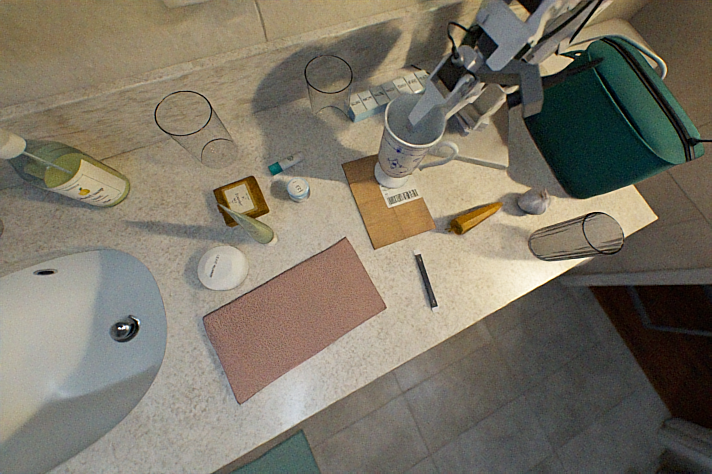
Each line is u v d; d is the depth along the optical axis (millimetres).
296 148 410
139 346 471
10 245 333
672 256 862
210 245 357
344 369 332
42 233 340
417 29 406
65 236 342
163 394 306
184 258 349
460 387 1133
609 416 1162
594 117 359
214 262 325
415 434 1068
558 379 1183
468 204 414
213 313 329
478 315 368
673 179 785
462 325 362
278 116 422
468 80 237
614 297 1319
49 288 421
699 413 1206
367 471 1018
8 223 339
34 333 440
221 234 363
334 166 408
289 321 333
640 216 440
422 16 388
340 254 360
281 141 411
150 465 287
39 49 251
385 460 1034
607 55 344
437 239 393
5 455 357
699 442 1050
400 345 347
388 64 449
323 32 349
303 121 425
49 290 424
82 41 260
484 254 394
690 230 795
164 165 381
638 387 1206
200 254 353
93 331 469
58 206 351
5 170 326
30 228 340
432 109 272
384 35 389
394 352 344
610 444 1132
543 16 198
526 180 437
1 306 394
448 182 421
